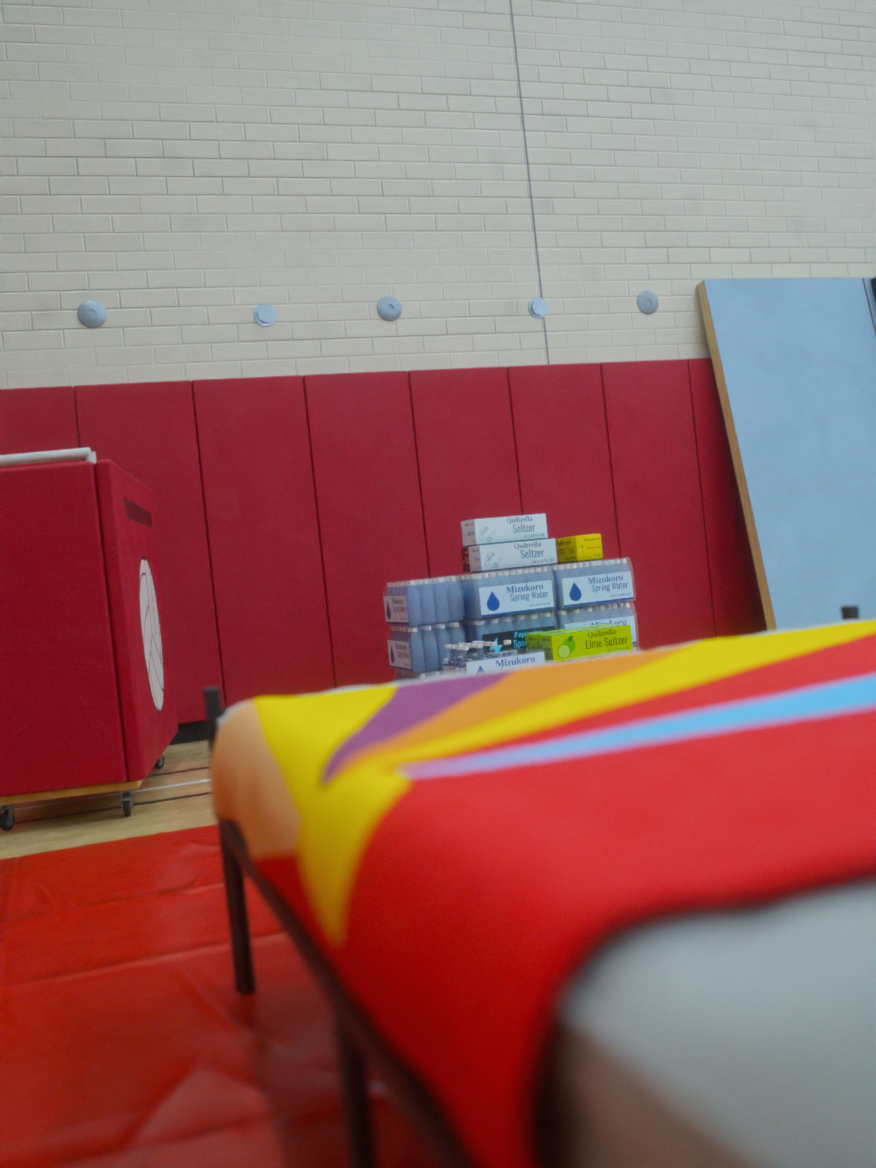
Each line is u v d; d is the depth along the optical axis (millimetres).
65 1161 1576
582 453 6704
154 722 4413
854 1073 441
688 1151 489
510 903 693
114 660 3999
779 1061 469
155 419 5917
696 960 592
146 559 4717
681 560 6903
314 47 6293
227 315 6109
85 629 3974
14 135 5774
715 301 6952
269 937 2514
